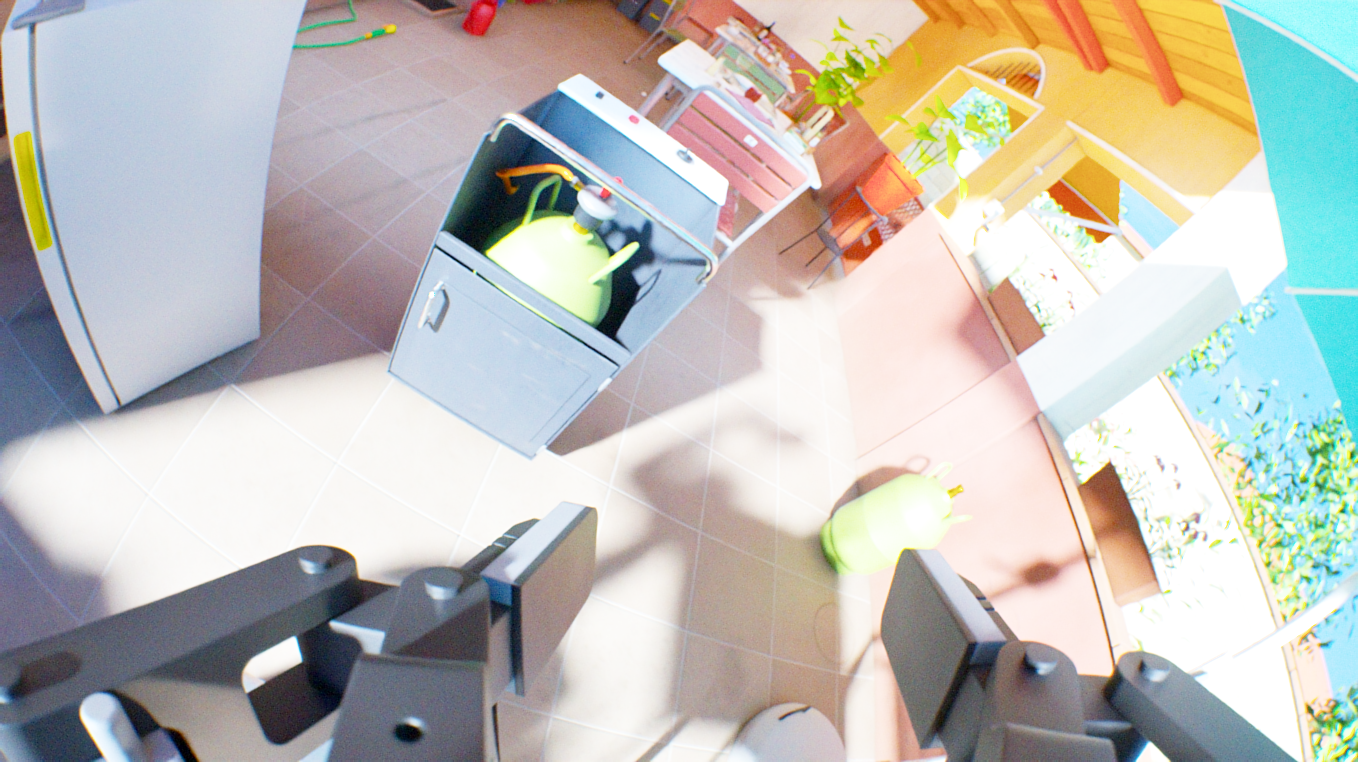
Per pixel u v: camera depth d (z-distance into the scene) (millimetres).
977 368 2000
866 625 1687
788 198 1555
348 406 1001
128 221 398
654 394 1718
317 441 903
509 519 1126
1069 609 1100
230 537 656
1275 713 871
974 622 59
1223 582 1760
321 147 1315
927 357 2319
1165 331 1258
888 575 1796
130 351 532
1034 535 1362
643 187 1041
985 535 1533
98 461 486
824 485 2047
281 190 1132
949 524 1544
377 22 1912
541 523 83
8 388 325
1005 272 5303
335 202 1258
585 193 864
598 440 1450
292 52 1411
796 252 3468
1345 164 362
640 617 1182
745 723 1142
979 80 3291
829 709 1332
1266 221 898
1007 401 1737
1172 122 1440
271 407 859
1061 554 1234
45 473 364
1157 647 1958
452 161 1720
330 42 1600
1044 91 2410
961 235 2707
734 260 2733
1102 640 946
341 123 1428
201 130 433
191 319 655
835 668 1461
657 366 1812
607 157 1002
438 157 1680
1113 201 2485
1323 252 582
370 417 1027
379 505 930
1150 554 1023
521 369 952
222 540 640
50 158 209
